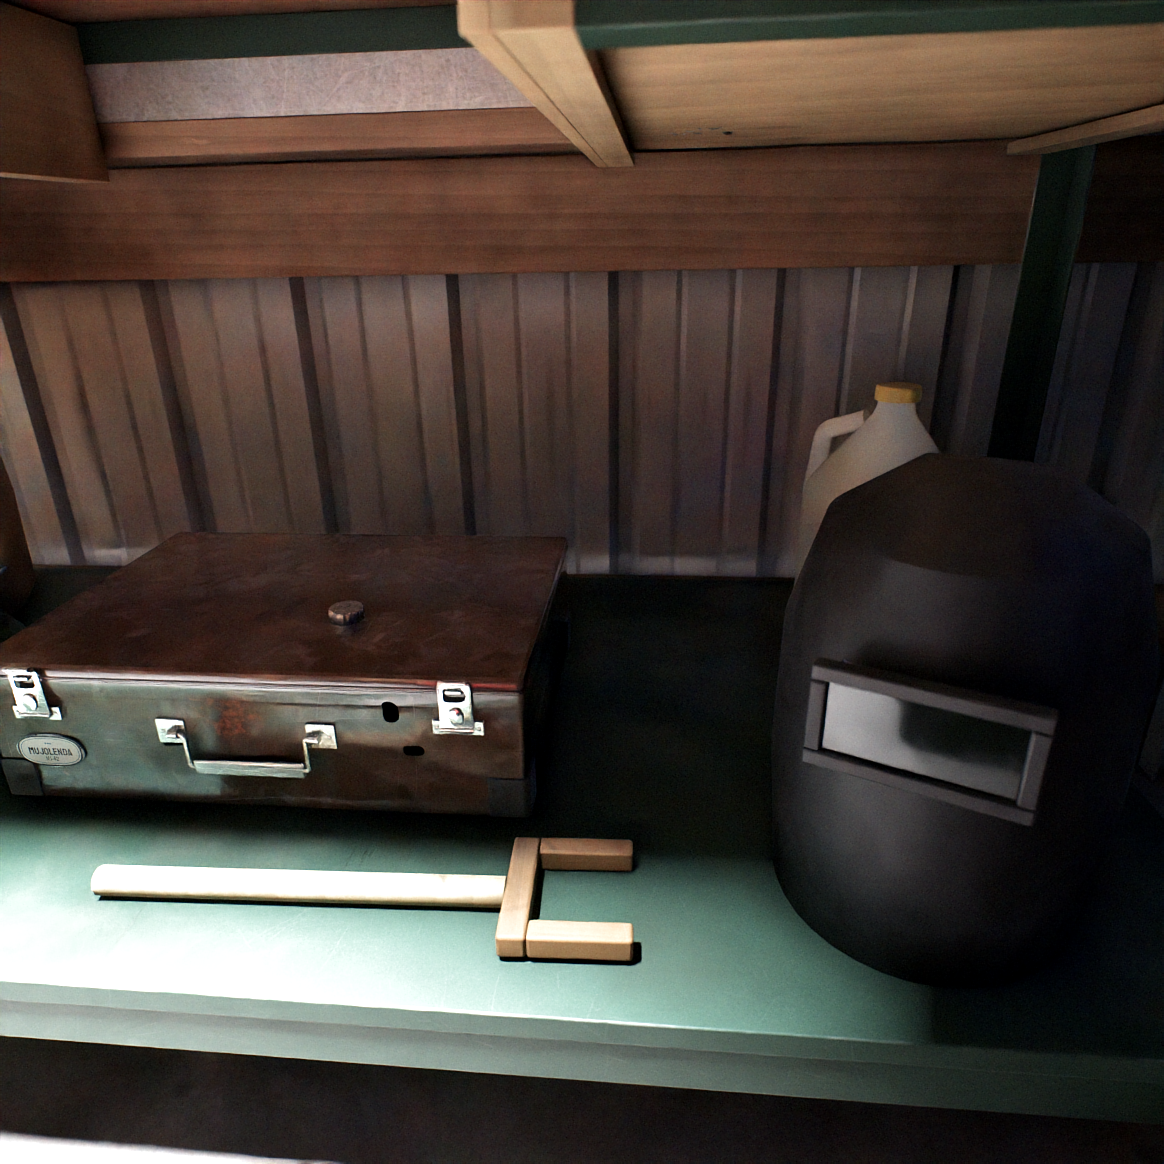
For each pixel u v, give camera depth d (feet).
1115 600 1.435
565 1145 2.083
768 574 4.319
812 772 1.706
